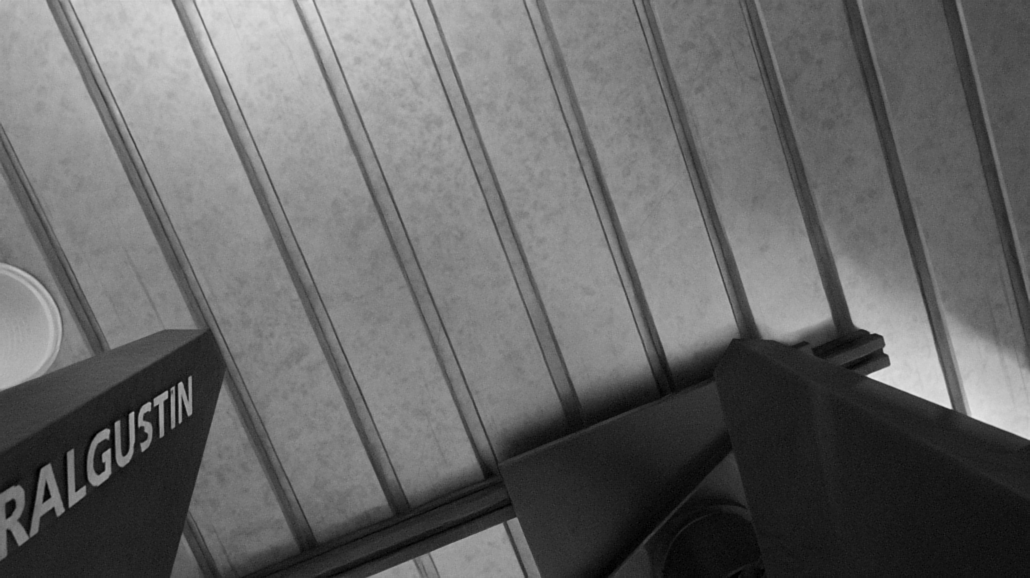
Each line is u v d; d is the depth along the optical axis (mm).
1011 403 426
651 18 378
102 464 69
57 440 61
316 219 367
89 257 358
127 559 75
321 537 391
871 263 404
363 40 358
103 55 346
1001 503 54
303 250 369
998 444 64
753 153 387
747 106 383
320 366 378
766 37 380
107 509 70
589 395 397
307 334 375
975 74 396
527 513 374
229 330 370
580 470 374
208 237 363
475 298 382
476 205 375
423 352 383
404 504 406
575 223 382
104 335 364
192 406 93
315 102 359
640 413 373
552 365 404
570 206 381
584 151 389
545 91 371
